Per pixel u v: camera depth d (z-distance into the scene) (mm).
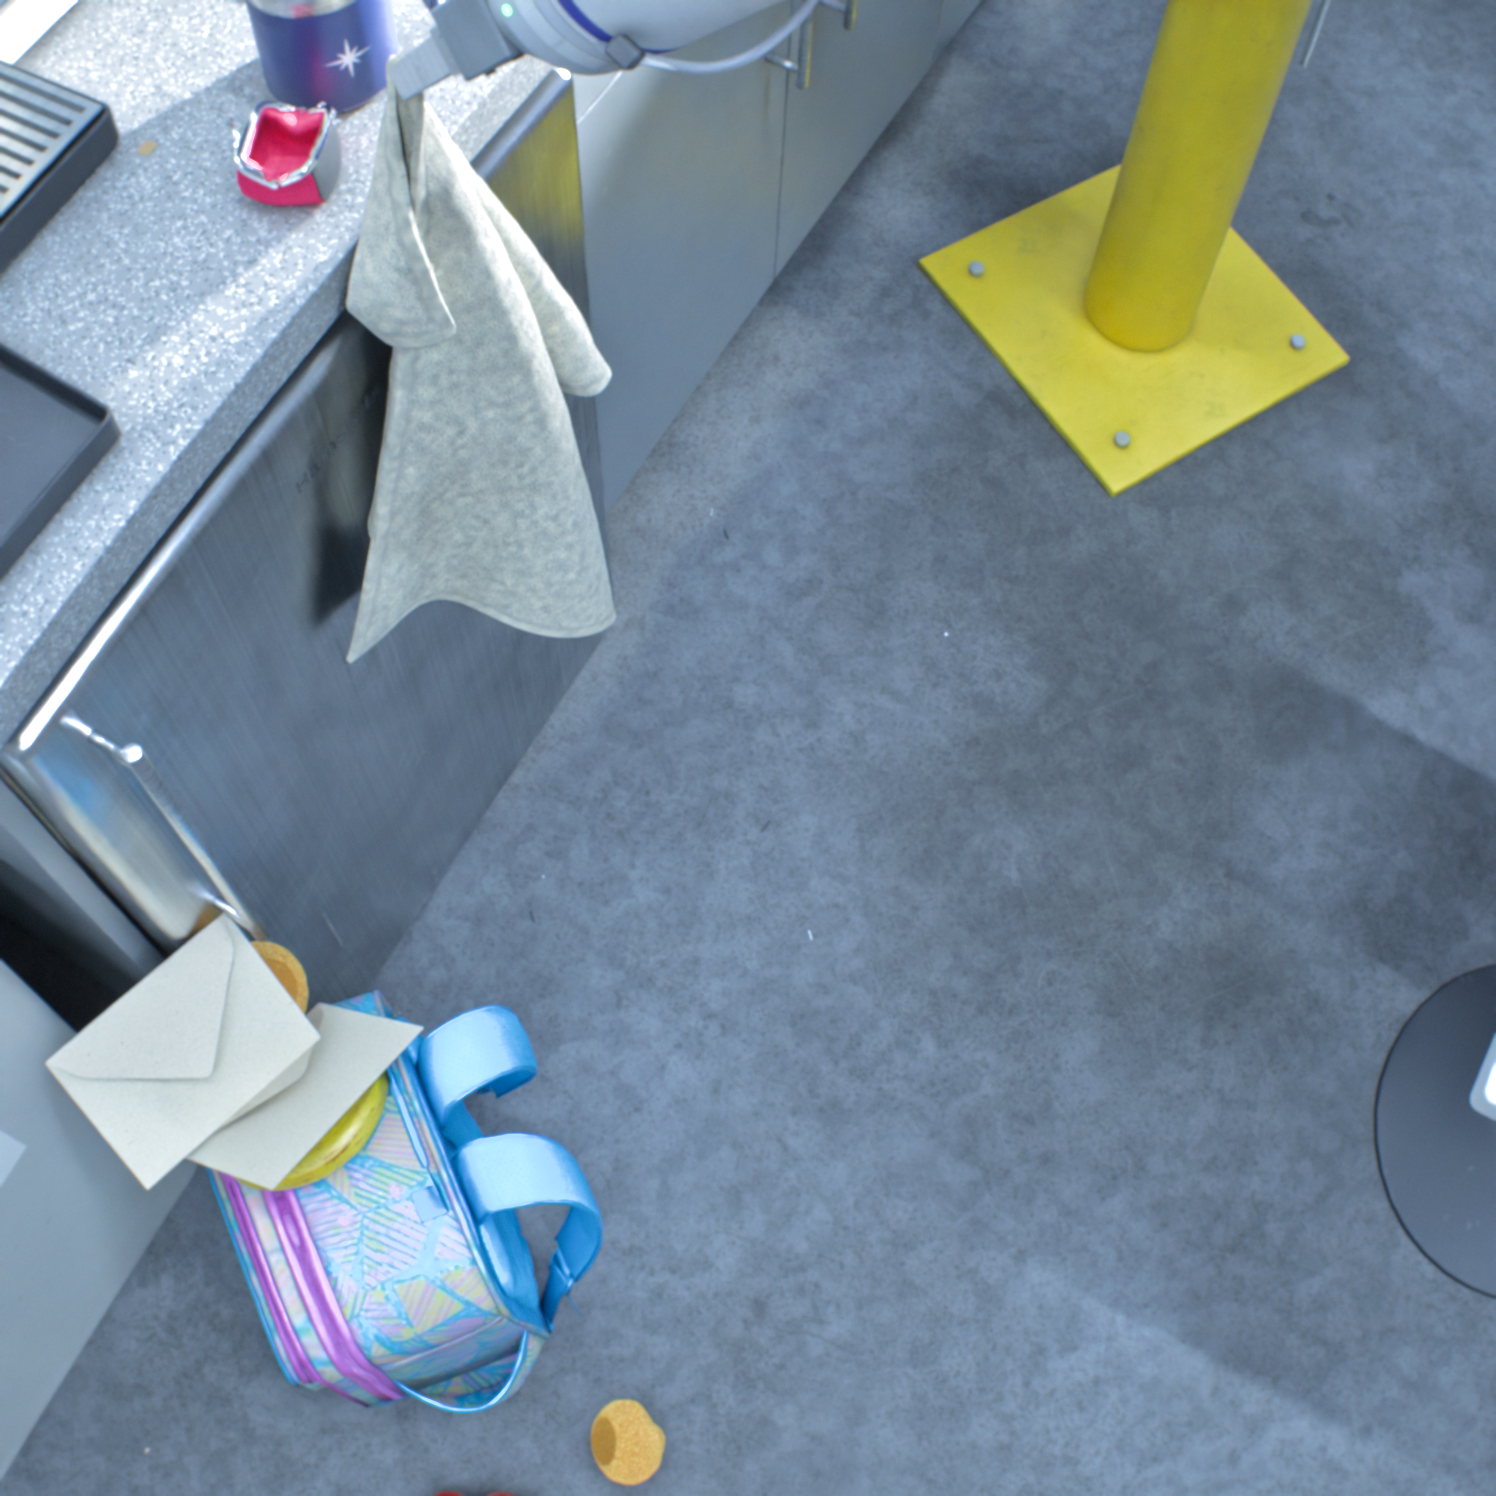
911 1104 1726
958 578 1957
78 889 1154
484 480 1186
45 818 1070
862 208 2162
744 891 1810
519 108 1127
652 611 1933
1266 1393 1613
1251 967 1787
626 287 1541
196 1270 1641
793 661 1913
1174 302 1982
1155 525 1991
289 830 1341
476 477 1181
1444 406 2073
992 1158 1706
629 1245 1666
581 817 1837
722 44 1450
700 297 1734
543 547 1262
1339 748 1887
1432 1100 1717
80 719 978
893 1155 1706
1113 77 2270
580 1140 1705
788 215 1856
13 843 1081
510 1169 1297
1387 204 2201
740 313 1877
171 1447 1570
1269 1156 1708
